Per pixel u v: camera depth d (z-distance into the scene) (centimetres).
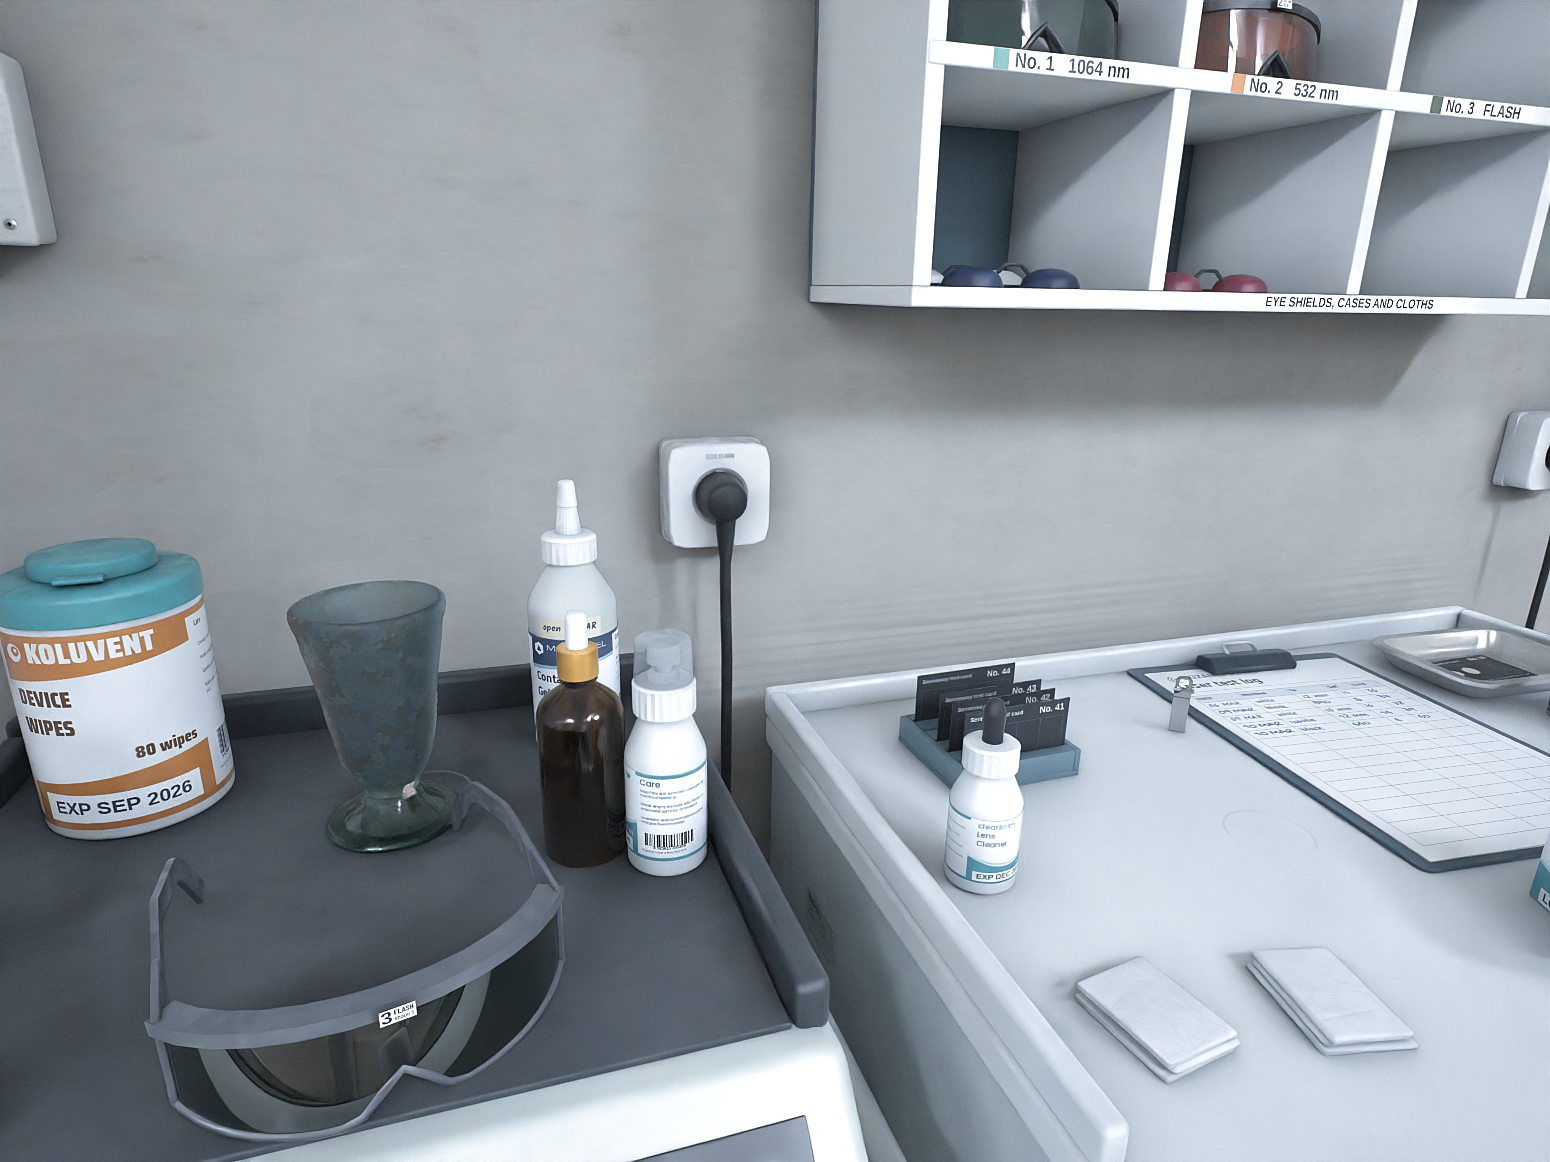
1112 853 57.7
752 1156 34.9
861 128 60.2
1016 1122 43.5
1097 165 64.1
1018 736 65.4
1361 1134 38.6
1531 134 68.6
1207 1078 41.2
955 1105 49.5
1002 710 51.5
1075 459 84.3
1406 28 60.5
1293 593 97.9
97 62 54.5
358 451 65.2
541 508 70.4
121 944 42.0
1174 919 51.7
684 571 75.6
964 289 56.1
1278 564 95.9
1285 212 69.6
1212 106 61.7
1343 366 90.8
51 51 53.7
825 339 73.5
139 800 49.6
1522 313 71.1
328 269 61.3
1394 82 61.4
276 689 62.1
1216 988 46.6
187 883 42.4
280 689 62.1
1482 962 48.8
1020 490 83.4
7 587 46.6
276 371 62.2
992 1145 45.9
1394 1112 39.7
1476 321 94.5
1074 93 58.5
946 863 54.7
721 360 71.4
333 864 48.1
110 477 61.0
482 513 69.2
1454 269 74.7
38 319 57.3
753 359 72.1
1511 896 54.3
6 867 47.3
